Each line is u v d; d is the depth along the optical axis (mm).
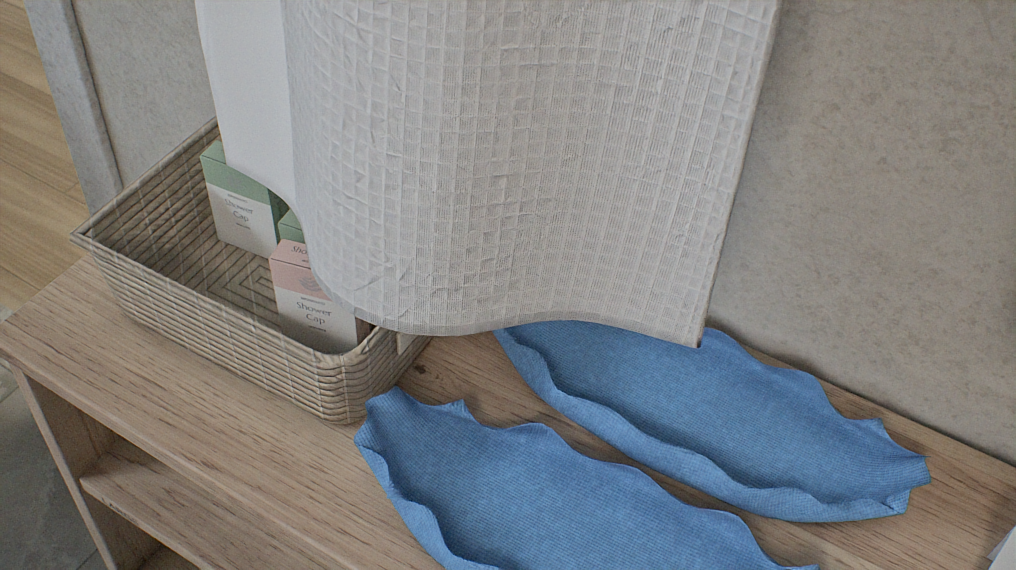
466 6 419
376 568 653
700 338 539
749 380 761
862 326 736
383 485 671
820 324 756
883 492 677
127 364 760
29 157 1915
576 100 457
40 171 1888
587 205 498
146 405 735
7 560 1350
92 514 942
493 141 462
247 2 537
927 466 712
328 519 676
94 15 1017
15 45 2167
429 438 708
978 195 623
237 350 715
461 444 713
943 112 603
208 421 727
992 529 678
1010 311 660
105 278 752
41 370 754
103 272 745
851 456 712
